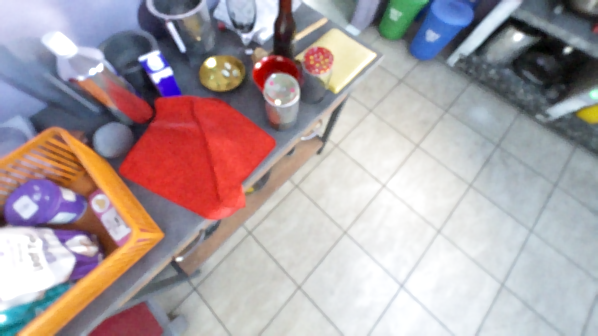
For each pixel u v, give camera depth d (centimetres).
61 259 33.7
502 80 151.2
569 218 127.4
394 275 115.0
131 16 57.0
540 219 126.9
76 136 46.8
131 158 50.8
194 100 54.1
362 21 172.7
